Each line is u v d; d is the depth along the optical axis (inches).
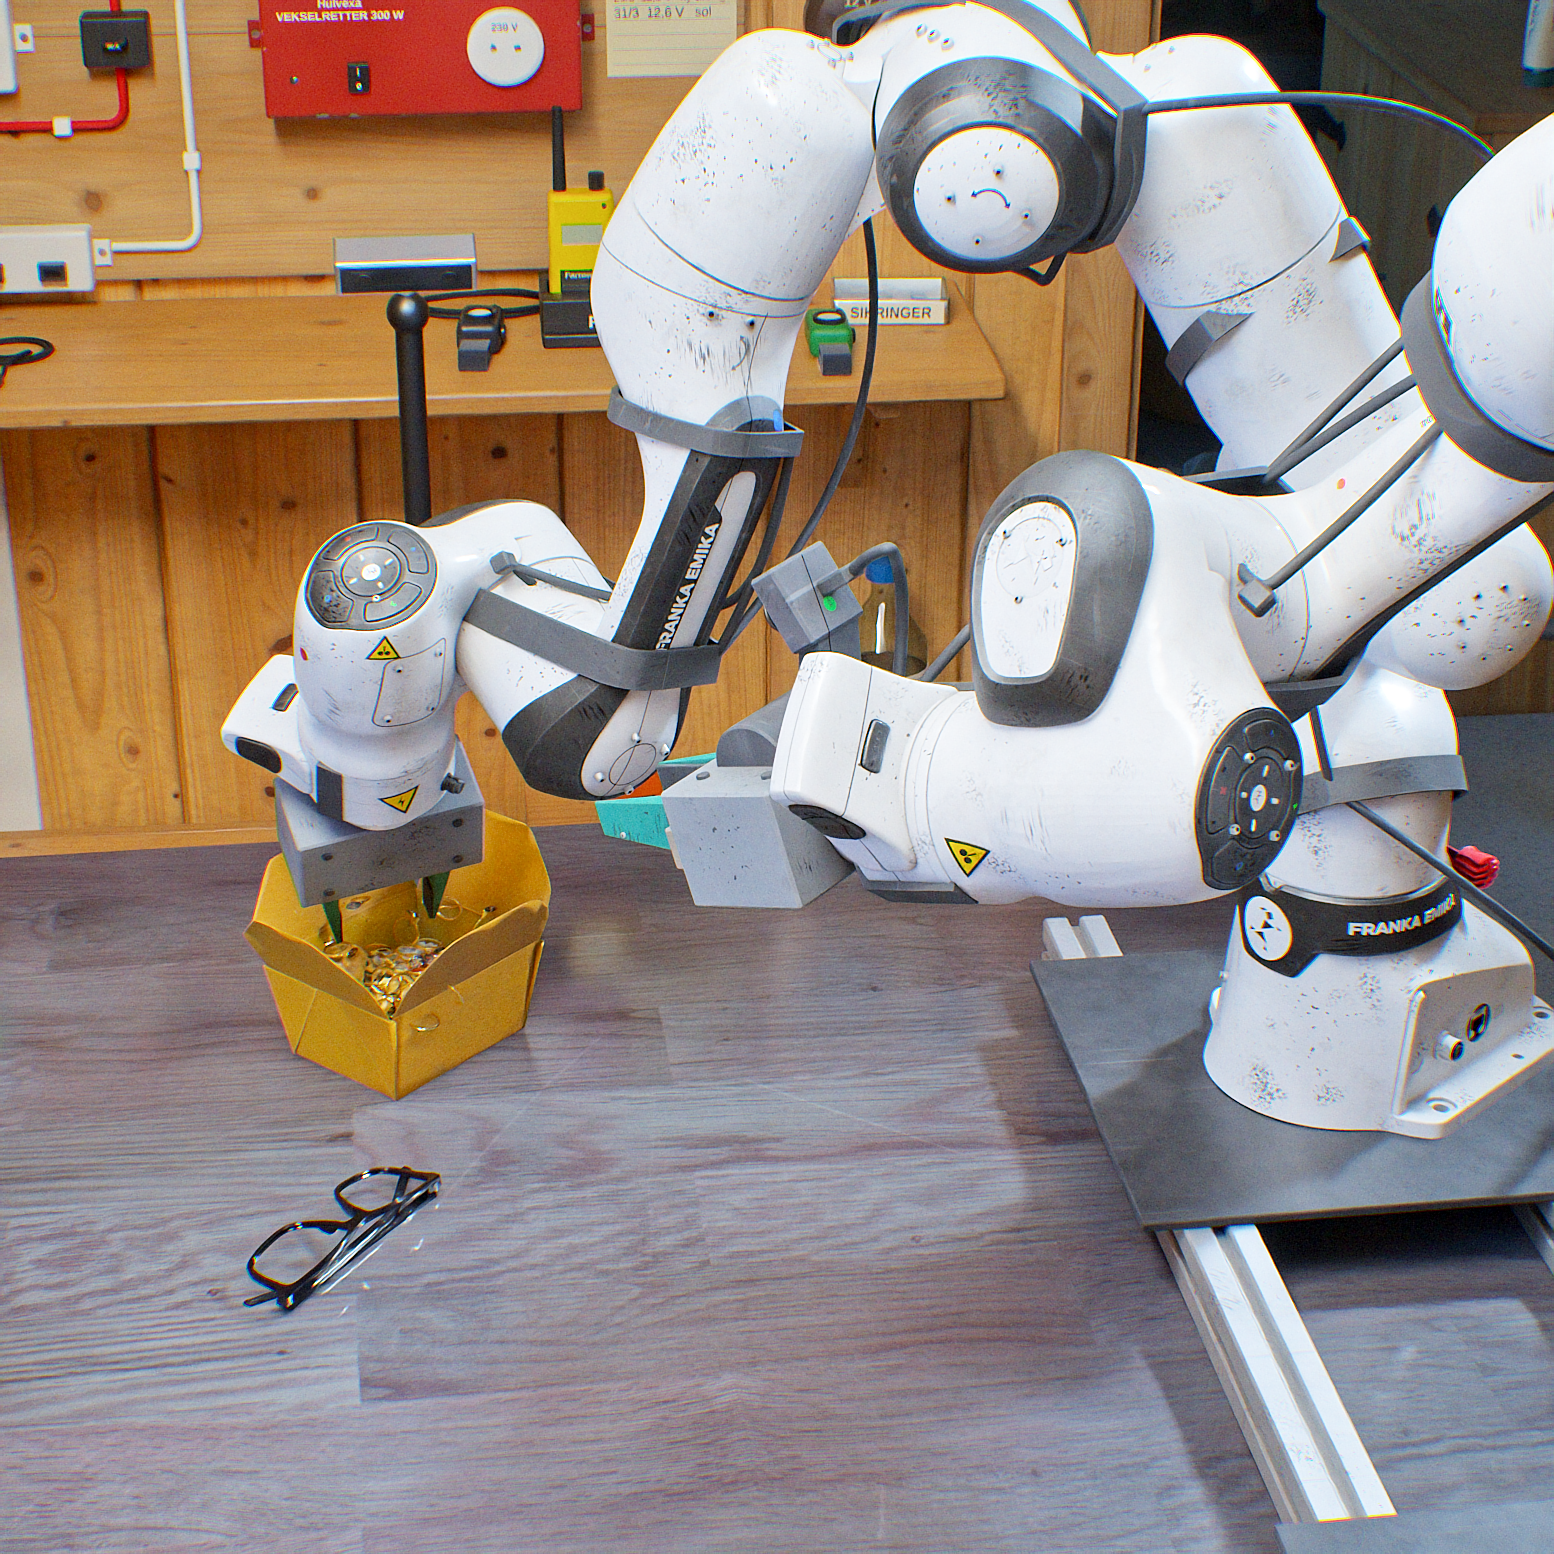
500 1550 58.27
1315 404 60.84
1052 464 47.66
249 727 68.40
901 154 56.52
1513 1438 61.42
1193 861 45.78
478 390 91.74
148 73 96.43
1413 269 161.07
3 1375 63.15
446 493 104.11
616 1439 61.31
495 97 95.40
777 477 105.26
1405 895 66.69
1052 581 46.68
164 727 106.79
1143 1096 69.65
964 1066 74.34
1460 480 47.38
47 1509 59.32
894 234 101.76
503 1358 63.72
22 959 79.01
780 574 49.81
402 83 94.93
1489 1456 60.91
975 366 93.95
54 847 106.14
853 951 79.52
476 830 70.92
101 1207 68.73
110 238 98.57
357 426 103.21
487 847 76.03
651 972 78.49
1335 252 59.98
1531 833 151.32
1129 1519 59.14
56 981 77.98
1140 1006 73.33
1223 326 59.98
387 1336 64.40
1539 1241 67.13
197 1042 75.26
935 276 102.53
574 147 98.79
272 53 94.14
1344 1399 62.55
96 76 96.31
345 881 70.64
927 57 57.52
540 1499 59.63
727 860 51.02
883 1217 68.46
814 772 47.95
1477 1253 67.26
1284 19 230.05
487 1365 63.50
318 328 97.25
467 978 73.00
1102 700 46.39
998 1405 62.34
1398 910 66.66
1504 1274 66.54
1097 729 46.46
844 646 50.55
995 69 56.29
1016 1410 62.19
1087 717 46.52
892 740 48.75
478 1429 61.59
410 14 94.05
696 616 63.79
